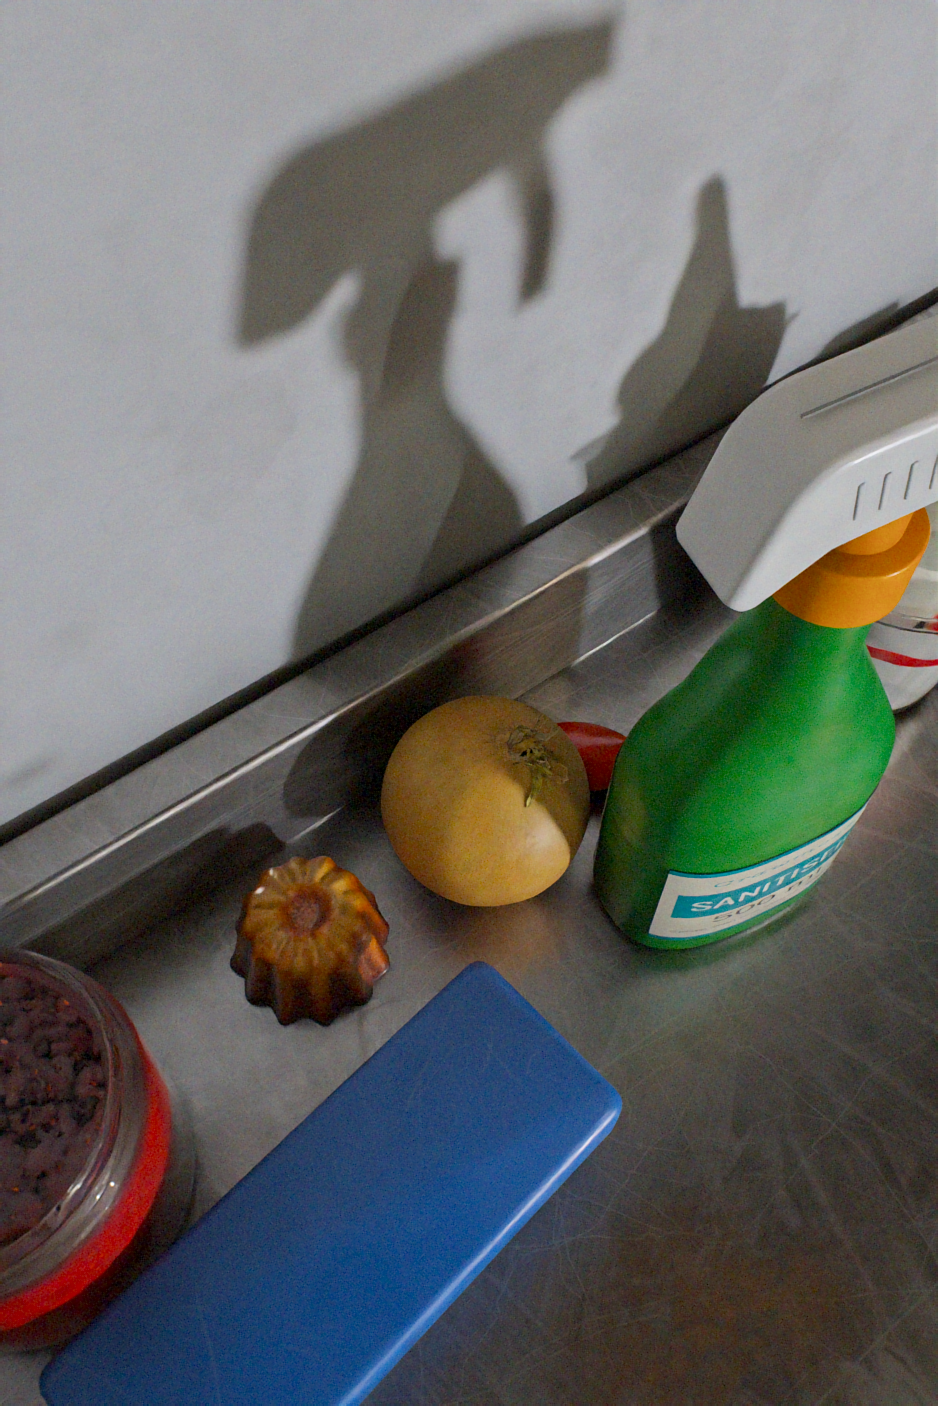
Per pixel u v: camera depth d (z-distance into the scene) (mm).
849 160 400
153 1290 326
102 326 271
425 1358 361
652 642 485
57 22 222
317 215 285
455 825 381
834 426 243
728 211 379
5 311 254
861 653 319
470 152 300
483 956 420
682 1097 399
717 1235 379
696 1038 408
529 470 413
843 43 357
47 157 237
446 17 269
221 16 239
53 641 331
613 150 330
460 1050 358
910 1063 406
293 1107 395
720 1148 392
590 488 445
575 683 475
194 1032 406
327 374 323
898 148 412
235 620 373
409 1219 335
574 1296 370
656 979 418
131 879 391
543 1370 360
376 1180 340
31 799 375
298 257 290
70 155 240
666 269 381
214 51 243
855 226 430
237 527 343
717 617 492
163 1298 325
